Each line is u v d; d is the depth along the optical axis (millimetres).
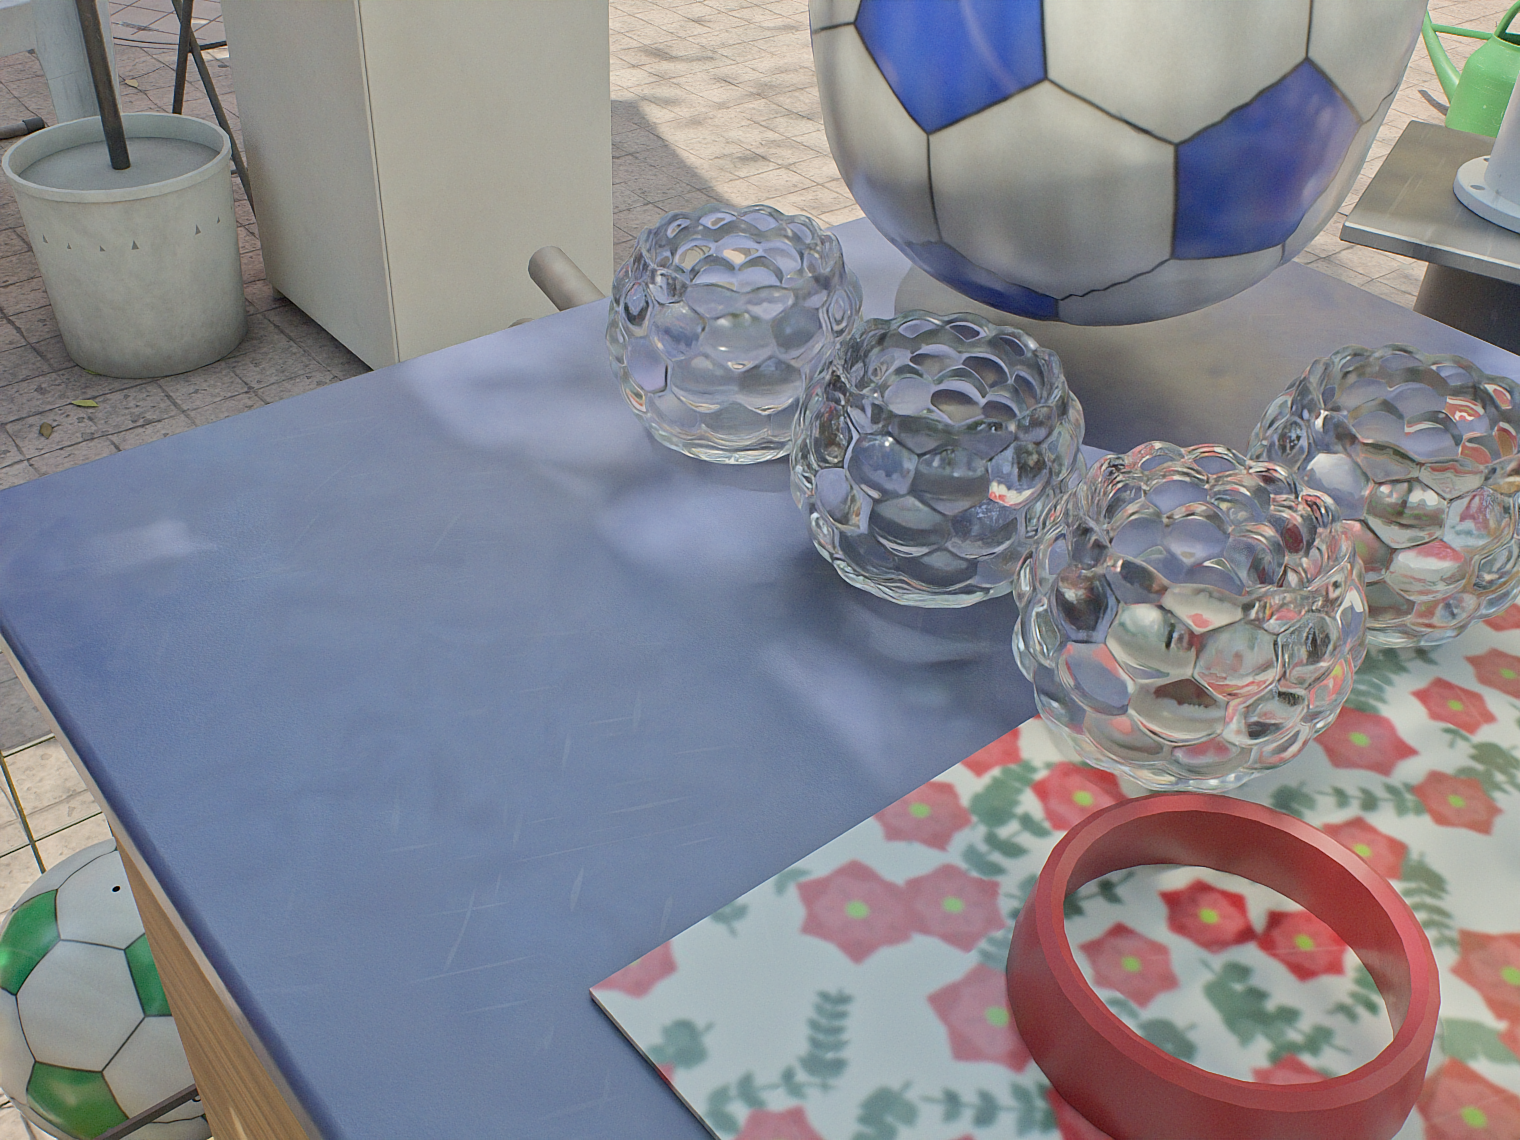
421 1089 304
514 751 386
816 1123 299
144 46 3192
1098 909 347
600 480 490
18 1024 867
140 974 869
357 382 535
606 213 2073
